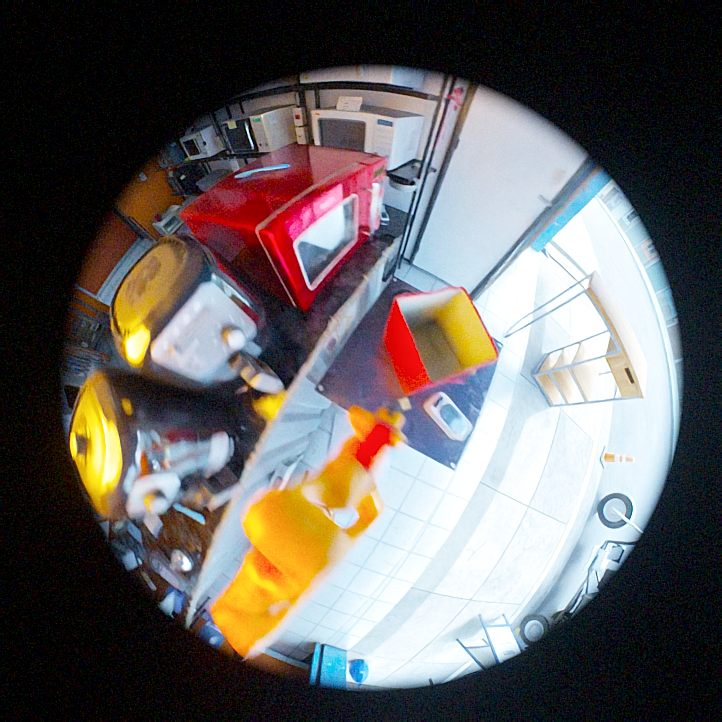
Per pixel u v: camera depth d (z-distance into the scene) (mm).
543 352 1733
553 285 2046
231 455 393
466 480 1379
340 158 325
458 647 896
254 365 334
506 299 1835
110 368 167
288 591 103
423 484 1353
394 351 665
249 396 458
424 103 469
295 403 721
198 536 347
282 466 851
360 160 326
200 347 229
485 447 1452
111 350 1296
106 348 1288
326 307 531
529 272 2022
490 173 698
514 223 899
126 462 134
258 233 250
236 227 252
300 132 633
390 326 618
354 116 463
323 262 479
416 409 724
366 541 1217
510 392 1583
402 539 1238
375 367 747
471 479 1383
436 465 1393
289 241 294
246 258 353
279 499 141
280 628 147
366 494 469
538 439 1506
